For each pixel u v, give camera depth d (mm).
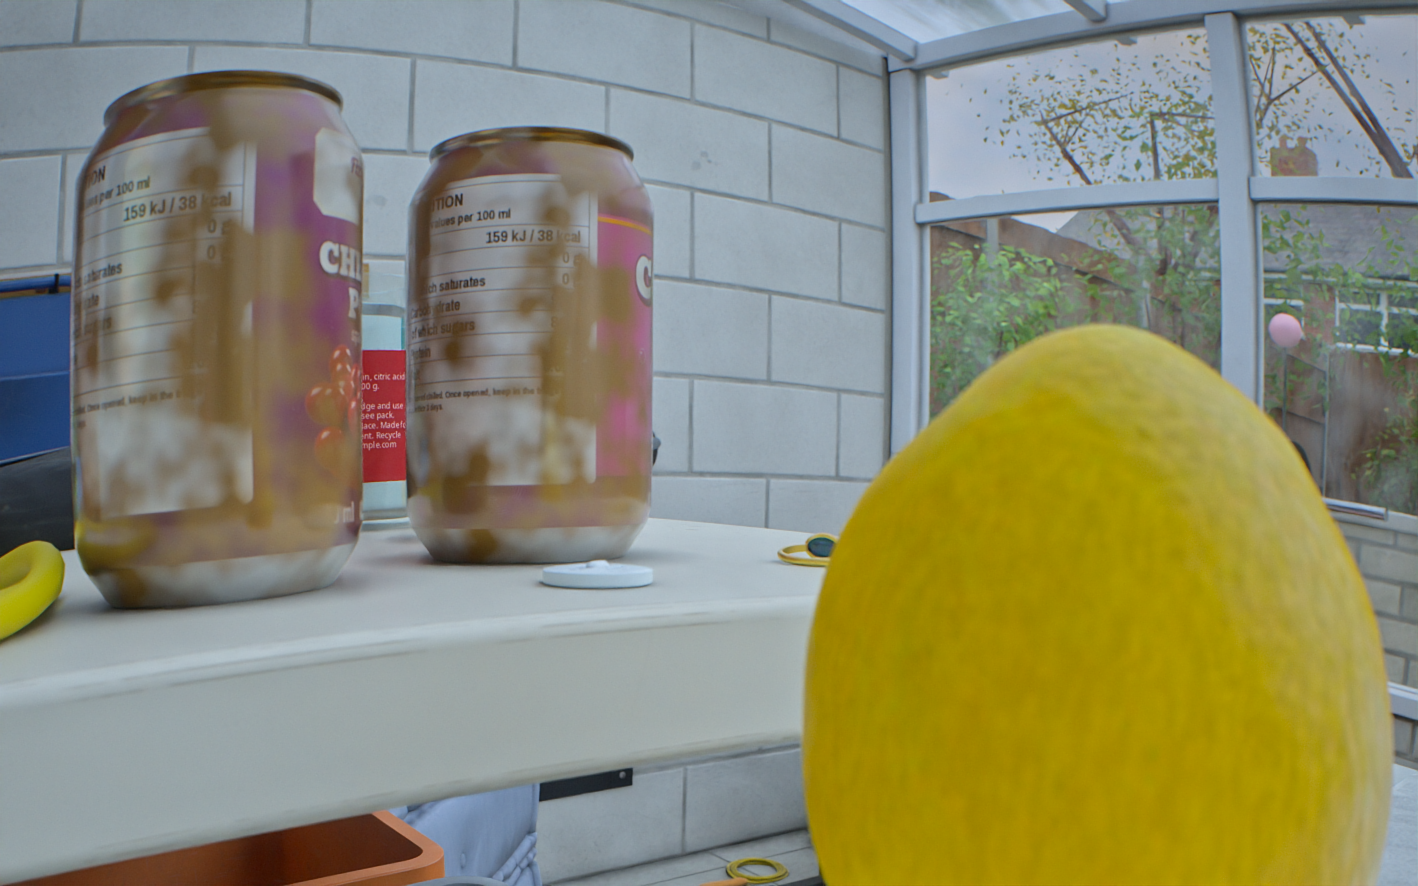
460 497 269
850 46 2281
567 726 197
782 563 289
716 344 2376
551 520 270
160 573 209
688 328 2324
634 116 2072
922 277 2546
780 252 2384
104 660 158
